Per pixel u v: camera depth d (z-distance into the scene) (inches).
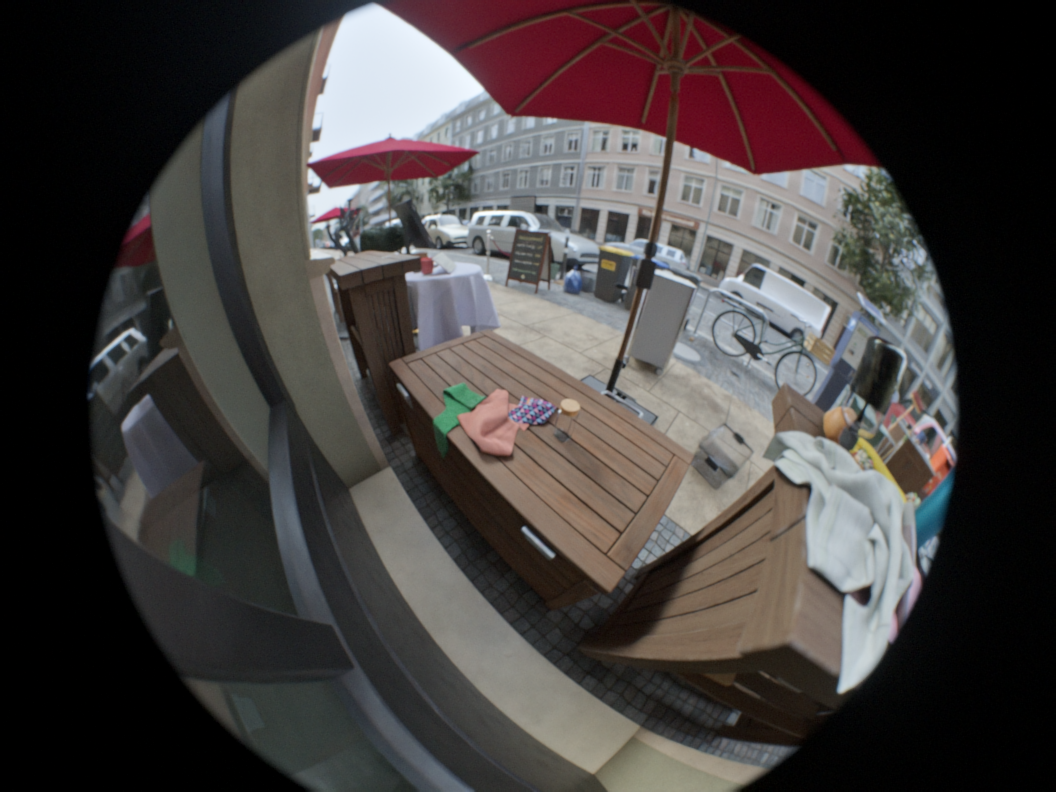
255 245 12.90
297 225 15.49
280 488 14.42
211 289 10.86
